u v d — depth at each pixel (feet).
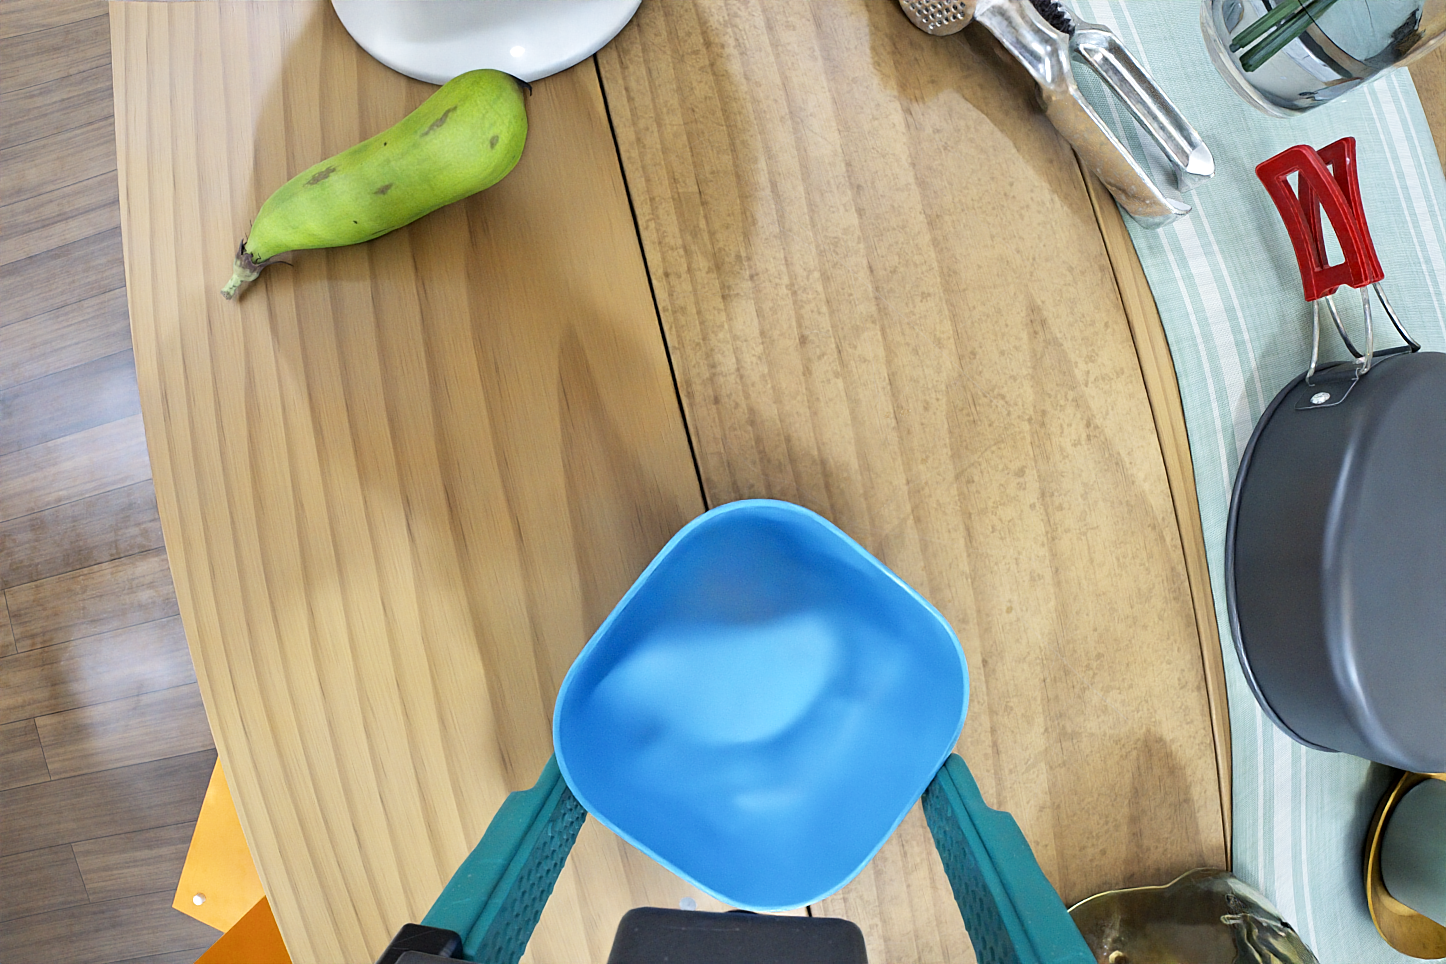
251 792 0.530
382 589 0.557
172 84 0.552
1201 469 0.662
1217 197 0.690
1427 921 0.667
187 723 2.696
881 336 0.627
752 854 0.498
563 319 0.590
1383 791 0.685
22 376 2.665
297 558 0.548
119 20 0.547
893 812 0.458
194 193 0.551
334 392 0.560
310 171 0.493
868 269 0.629
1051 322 0.652
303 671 0.543
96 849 2.586
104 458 2.708
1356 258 0.582
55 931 2.527
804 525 0.493
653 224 0.605
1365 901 0.675
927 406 0.629
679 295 0.604
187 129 0.553
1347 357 0.707
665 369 0.599
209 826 2.635
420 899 0.544
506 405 0.579
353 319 0.566
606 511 0.585
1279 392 0.679
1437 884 0.597
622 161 0.607
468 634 0.564
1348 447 0.544
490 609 0.568
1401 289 0.731
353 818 0.541
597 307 0.594
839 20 0.643
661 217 0.606
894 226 0.635
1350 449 0.542
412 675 0.556
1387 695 0.522
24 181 2.704
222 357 0.548
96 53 2.781
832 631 0.583
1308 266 0.643
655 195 0.607
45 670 2.607
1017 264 0.651
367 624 0.553
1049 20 0.605
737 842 0.510
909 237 0.637
